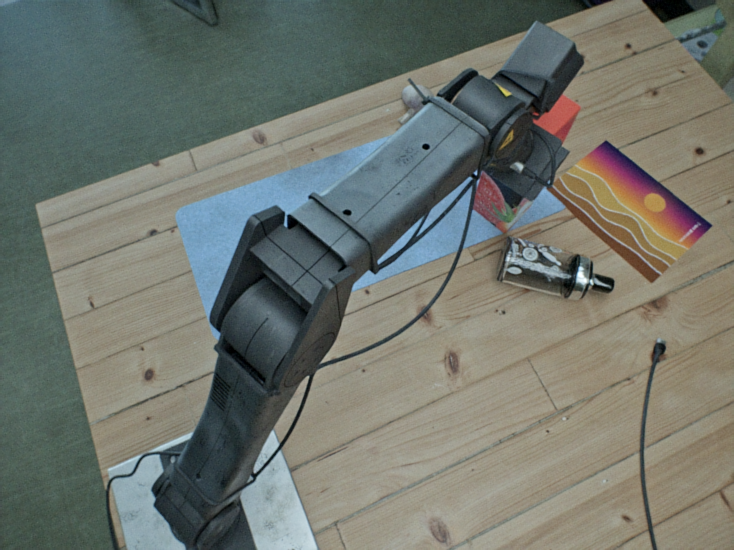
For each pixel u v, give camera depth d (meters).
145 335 0.798
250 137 0.938
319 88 2.088
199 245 0.853
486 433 0.745
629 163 0.919
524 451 0.736
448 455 0.734
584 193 0.896
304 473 0.724
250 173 0.909
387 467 0.727
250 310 0.418
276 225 0.408
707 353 0.791
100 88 2.084
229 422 0.491
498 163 0.579
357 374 0.777
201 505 0.538
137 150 1.972
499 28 2.214
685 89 0.983
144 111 2.041
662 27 1.043
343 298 0.401
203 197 0.891
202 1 2.113
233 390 0.461
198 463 0.531
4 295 1.749
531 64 0.526
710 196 0.895
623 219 0.877
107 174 1.931
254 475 0.563
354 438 0.742
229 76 2.110
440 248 0.852
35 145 1.979
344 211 0.412
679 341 0.797
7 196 1.894
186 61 2.139
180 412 0.755
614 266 0.845
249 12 2.244
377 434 0.744
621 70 1.000
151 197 0.891
